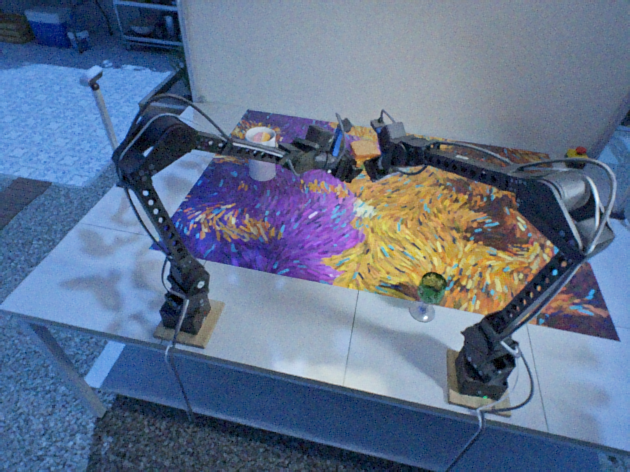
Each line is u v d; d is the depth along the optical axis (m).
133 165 0.714
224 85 1.956
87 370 1.800
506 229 1.442
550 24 1.511
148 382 1.536
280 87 1.903
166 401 1.488
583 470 1.388
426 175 1.659
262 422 1.450
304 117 1.964
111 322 1.097
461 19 1.560
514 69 1.640
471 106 1.777
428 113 1.838
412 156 0.984
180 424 1.654
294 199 1.507
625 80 1.585
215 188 1.532
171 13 4.384
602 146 1.749
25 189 2.659
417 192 1.574
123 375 1.551
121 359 1.597
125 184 0.748
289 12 1.673
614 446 0.927
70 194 2.655
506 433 1.463
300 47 1.759
